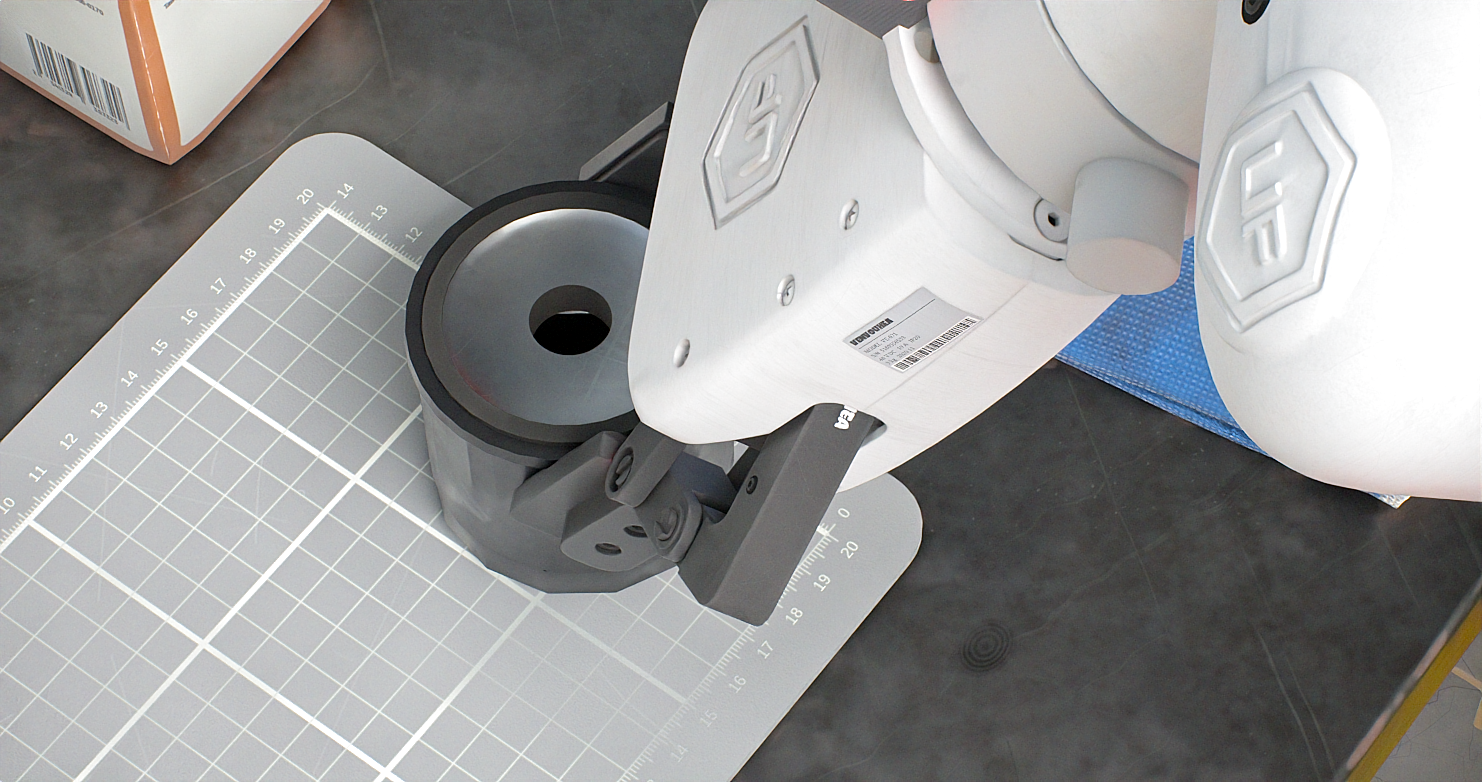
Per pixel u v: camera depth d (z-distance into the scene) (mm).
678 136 758
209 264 889
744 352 703
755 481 723
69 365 879
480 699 832
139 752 826
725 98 744
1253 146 556
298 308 883
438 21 928
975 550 852
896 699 834
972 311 678
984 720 831
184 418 868
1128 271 647
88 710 831
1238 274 553
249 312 883
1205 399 866
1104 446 865
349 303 883
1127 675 836
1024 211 669
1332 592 846
